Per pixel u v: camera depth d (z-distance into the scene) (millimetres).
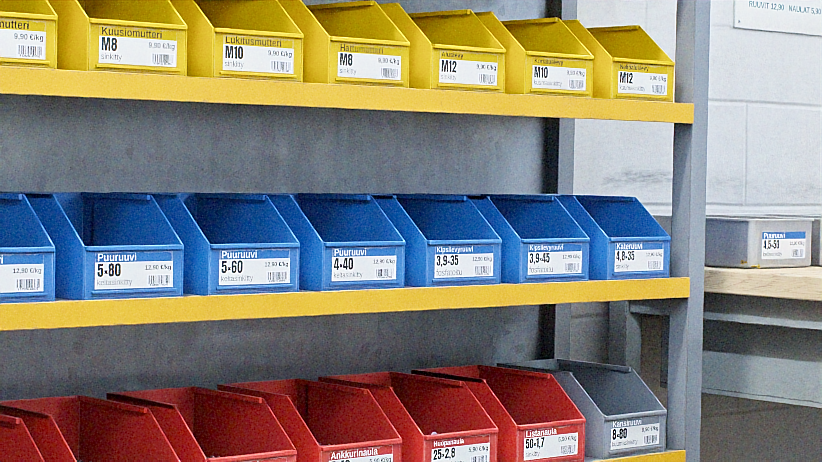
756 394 3266
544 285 2878
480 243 2806
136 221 2540
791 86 3815
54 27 2325
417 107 2695
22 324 2290
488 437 2838
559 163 3321
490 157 3250
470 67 2785
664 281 3059
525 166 3306
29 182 2663
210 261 2494
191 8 2515
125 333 2777
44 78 2297
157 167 2803
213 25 2729
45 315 2311
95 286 2378
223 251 2506
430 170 3160
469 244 2798
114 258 2394
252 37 2523
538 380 3048
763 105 3759
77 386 2727
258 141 2923
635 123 3513
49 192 2602
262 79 2538
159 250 2439
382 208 2813
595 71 3009
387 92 2657
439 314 3186
